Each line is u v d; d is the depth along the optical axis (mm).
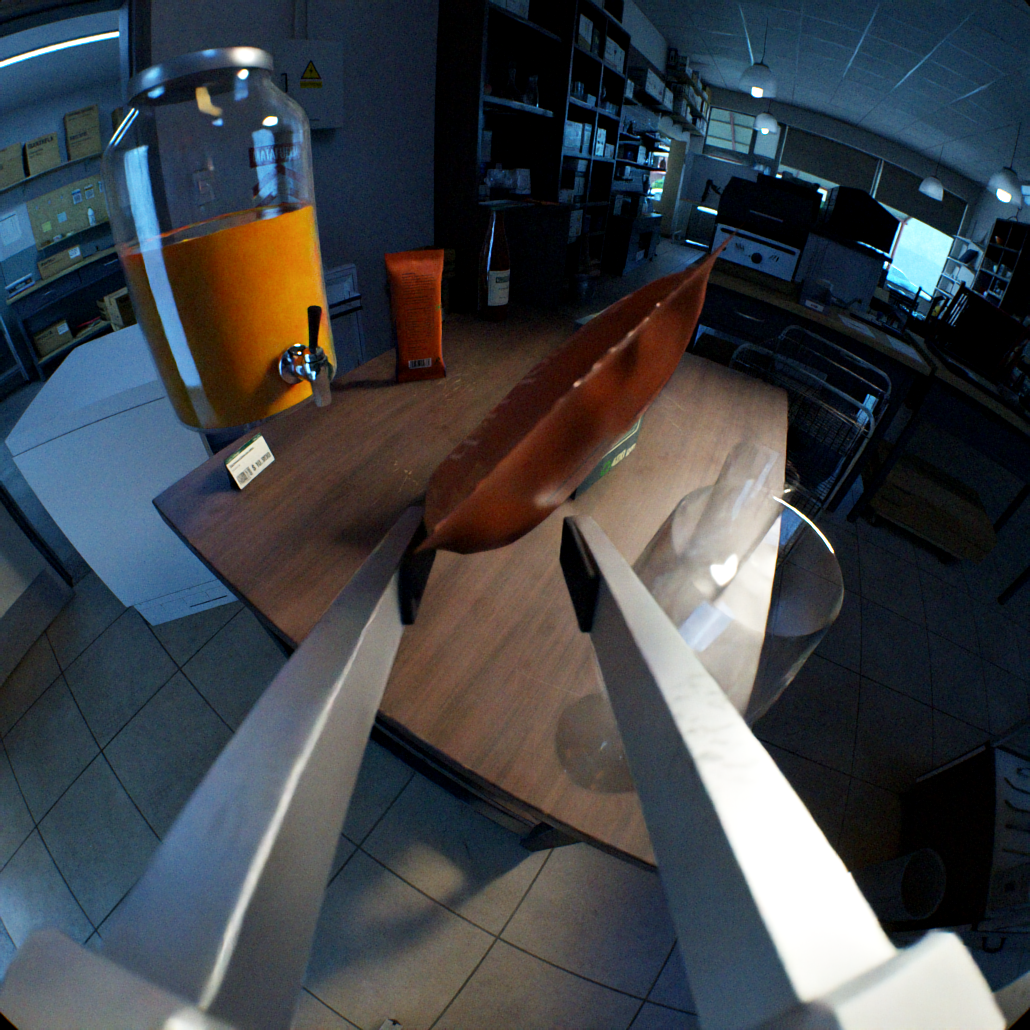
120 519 901
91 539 879
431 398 601
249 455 455
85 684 968
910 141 3572
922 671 1190
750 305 1517
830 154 4928
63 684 941
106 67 1437
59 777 727
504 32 1703
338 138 1462
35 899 419
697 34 3015
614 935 707
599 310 3473
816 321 1369
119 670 1037
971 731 973
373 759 1003
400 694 306
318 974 578
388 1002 556
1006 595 1363
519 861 845
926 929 426
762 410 659
